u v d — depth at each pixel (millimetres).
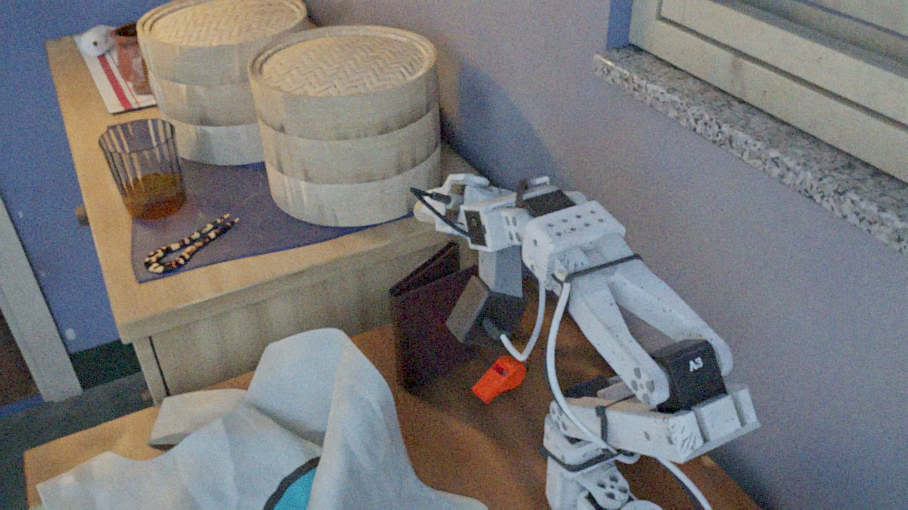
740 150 547
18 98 1408
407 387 704
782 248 558
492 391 687
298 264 800
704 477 623
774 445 628
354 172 813
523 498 611
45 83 1416
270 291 791
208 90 911
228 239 838
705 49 600
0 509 1526
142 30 940
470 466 638
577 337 759
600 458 517
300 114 780
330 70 807
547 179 538
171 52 893
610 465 540
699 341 409
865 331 514
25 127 1438
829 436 571
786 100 545
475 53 895
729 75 586
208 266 801
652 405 404
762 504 664
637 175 687
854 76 497
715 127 562
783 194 543
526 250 481
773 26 542
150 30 951
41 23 1364
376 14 1138
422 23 1002
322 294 843
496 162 927
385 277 872
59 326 1672
